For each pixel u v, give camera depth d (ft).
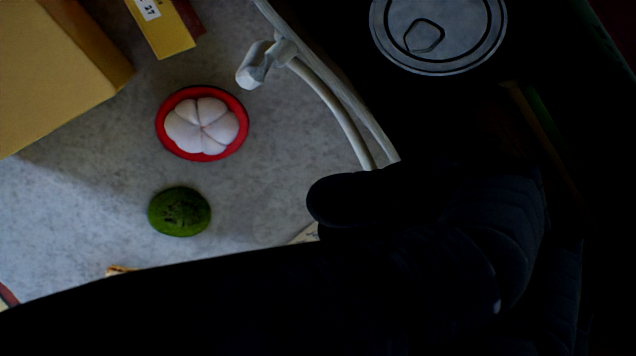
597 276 1.793
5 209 2.255
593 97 2.015
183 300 0.283
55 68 1.778
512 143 1.742
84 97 1.797
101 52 1.929
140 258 2.301
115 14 2.106
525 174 0.420
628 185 2.139
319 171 2.234
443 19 1.749
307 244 0.320
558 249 0.452
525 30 2.120
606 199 2.124
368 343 0.296
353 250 0.314
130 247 2.291
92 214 2.262
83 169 2.225
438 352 0.314
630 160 2.225
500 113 1.709
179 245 2.290
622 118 1.844
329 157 2.223
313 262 0.305
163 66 2.145
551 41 2.020
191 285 0.290
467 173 0.434
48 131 1.819
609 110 1.935
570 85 2.163
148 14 1.862
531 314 0.374
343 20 2.109
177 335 0.274
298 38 1.235
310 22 1.903
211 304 0.283
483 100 1.731
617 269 1.778
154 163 2.220
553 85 2.162
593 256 1.872
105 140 2.201
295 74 2.158
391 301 0.301
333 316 0.292
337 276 0.301
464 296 0.312
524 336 0.341
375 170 0.489
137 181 2.235
